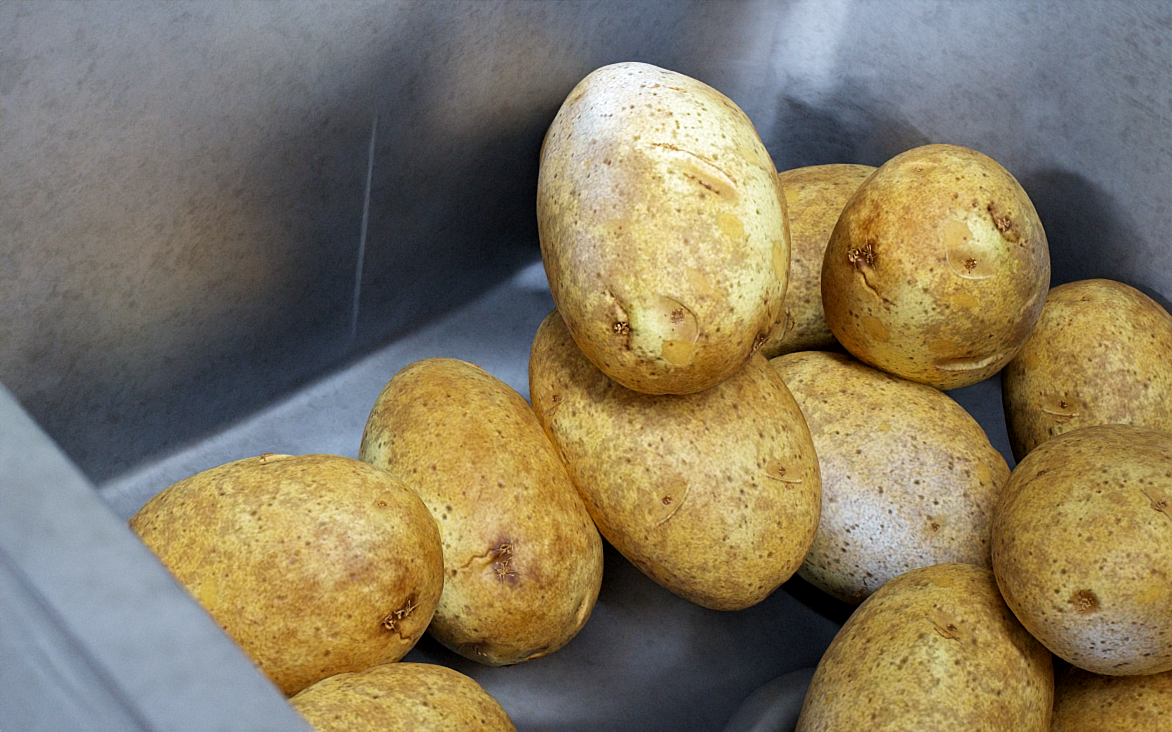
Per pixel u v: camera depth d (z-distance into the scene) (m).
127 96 0.518
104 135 0.520
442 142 0.614
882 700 0.469
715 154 0.509
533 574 0.512
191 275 0.571
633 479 0.517
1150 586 0.446
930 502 0.523
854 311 0.539
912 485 0.527
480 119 0.621
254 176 0.566
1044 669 0.483
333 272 0.613
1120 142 0.577
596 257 0.503
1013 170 0.612
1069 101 0.587
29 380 0.549
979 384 0.644
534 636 0.516
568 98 0.555
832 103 0.666
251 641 0.488
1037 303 0.534
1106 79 0.574
